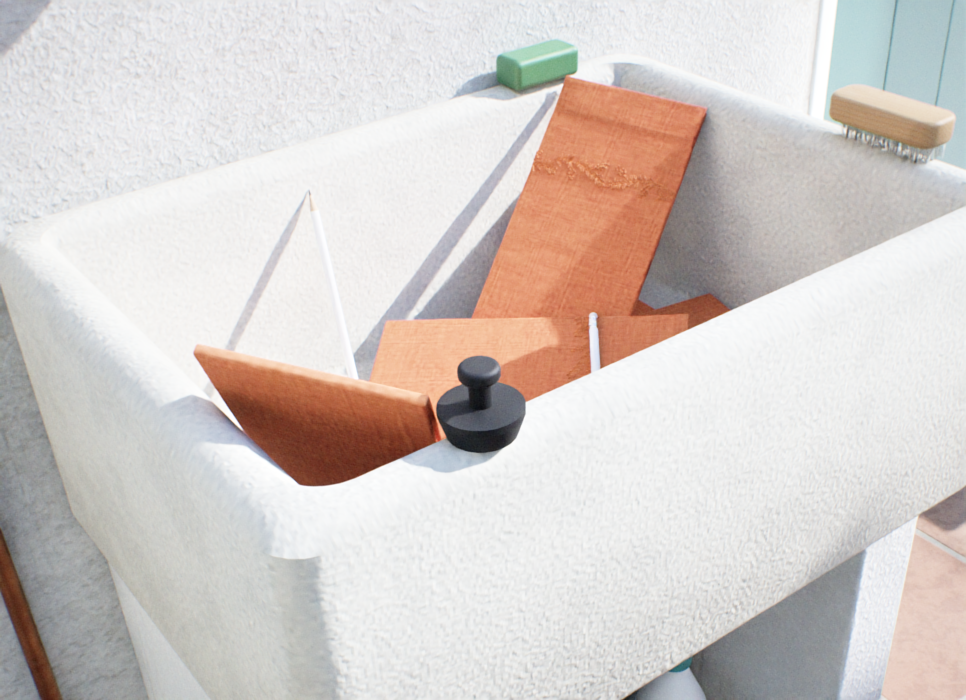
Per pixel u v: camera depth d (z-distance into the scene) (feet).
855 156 3.000
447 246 3.467
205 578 2.230
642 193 3.303
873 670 3.639
